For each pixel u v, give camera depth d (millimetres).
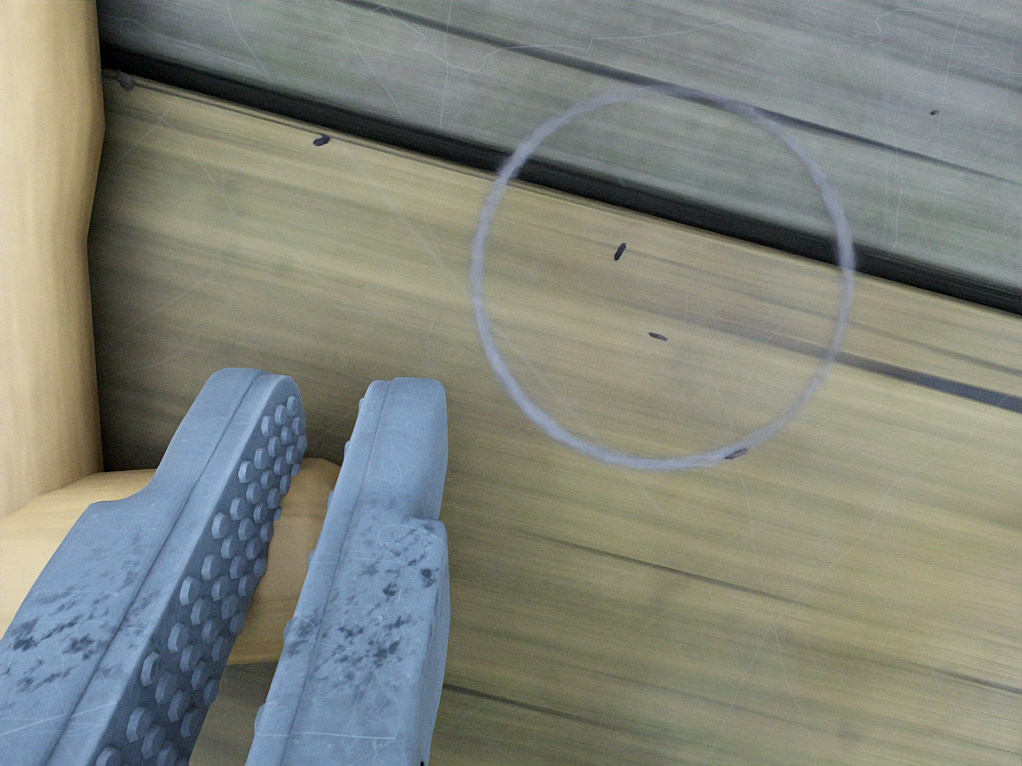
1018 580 125
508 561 122
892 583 125
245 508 82
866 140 124
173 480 75
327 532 71
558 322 122
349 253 121
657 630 123
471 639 122
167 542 69
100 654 59
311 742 54
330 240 121
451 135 124
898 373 124
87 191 107
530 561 123
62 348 100
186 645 68
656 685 124
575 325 122
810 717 125
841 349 124
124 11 119
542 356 122
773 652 124
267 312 121
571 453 123
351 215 121
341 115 126
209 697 73
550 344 122
